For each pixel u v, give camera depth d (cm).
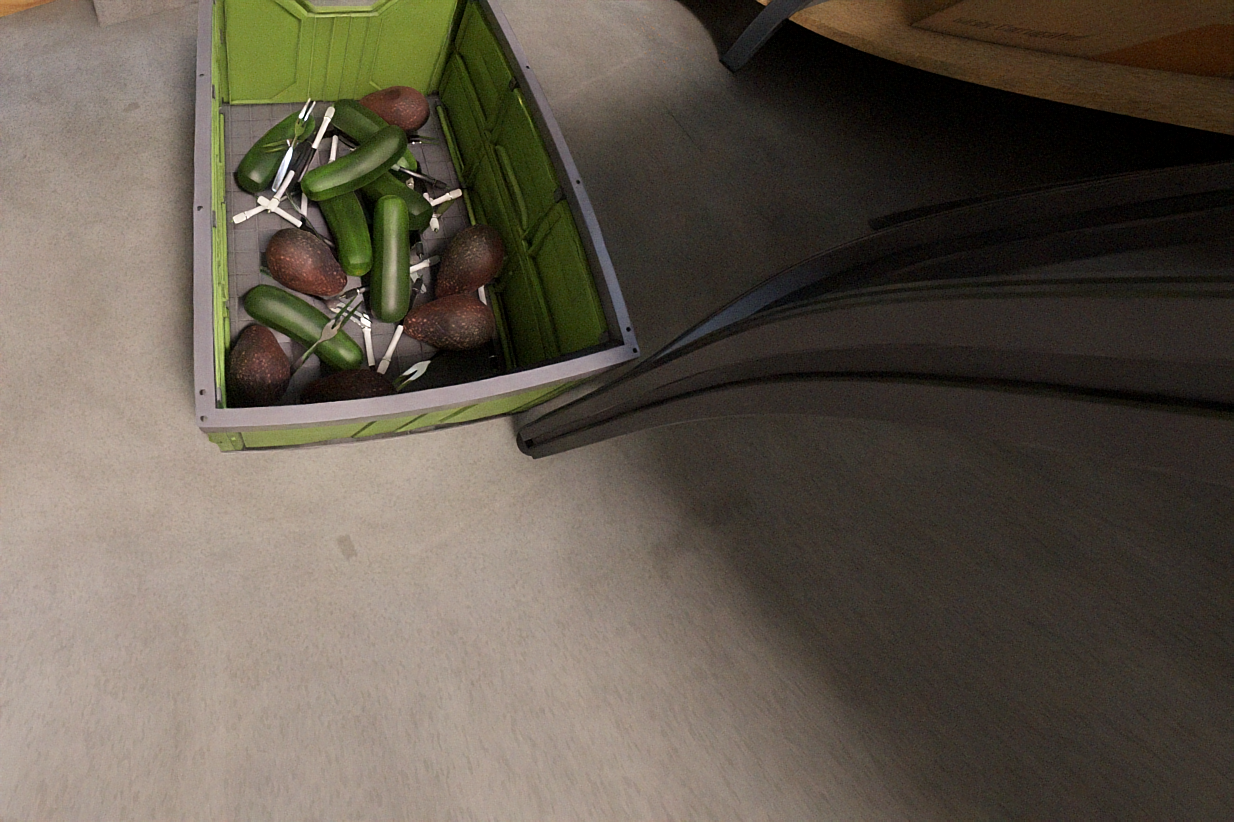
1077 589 47.1
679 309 60.5
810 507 47.1
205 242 42.2
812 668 41.2
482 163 67.3
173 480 49.4
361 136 73.8
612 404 35.5
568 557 43.2
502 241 61.3
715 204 71.7
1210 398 16.9
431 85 82.4
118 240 68.7
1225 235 46.1
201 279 40.2
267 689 37.6
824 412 22.2
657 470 48.0
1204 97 64.5
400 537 45.2
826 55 98.2
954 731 41.2
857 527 46.7
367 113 74.1
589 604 41.3
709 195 72.9
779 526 45.9
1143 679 44.8
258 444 49.3
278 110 81.8
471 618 40.4
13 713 37.3
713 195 72.8
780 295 39.6
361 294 63.9
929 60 71.0
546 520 45.3
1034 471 51.7
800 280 40.6
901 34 75.2
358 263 60.1
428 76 80.4
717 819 37.0
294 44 73.8
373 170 65.5
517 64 55.9
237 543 45.0
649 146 79.7
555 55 93.4
